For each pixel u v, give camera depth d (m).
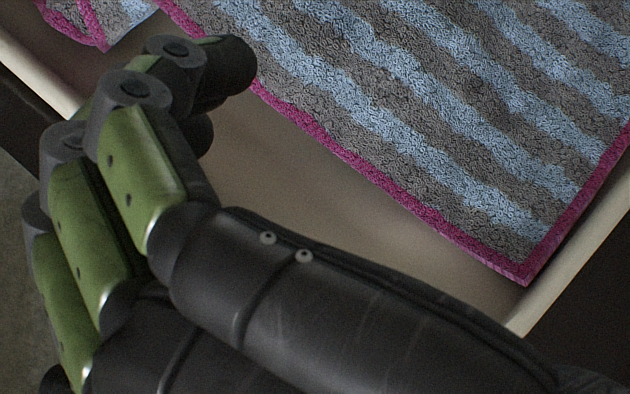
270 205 0.408
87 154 0.242
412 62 0.392
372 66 0.390
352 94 0.391
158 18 0.419
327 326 0.200
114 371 0.221
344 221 0.407
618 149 0.404
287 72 0.390
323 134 0.393
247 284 0.204
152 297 0.219
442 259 0.405
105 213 0.240
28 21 0.419
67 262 0.260
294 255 0.206
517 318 0.389
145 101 0.237
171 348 0.214
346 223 0.407
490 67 0.402
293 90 0.391
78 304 0.251
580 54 0.408
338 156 0.394
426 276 0.404
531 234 0.398
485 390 0.194
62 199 0.246
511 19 0.404
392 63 0.391
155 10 0.399
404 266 0.404
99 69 0.416
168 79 0.248
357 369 0.198
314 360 0.201
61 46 0.417
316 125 0.392
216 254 0.206
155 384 0.214
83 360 0.242
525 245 0.397
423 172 0.400
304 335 0.201
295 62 0.389
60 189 0.247
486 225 0.402
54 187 0.250
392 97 0.393
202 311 0.208
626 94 0.408
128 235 0.236
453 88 0.398
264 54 0.390
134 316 0.220
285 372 0.205
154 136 0.228
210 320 0.209
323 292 0.202
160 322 0.216
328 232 0.406
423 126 0.397
